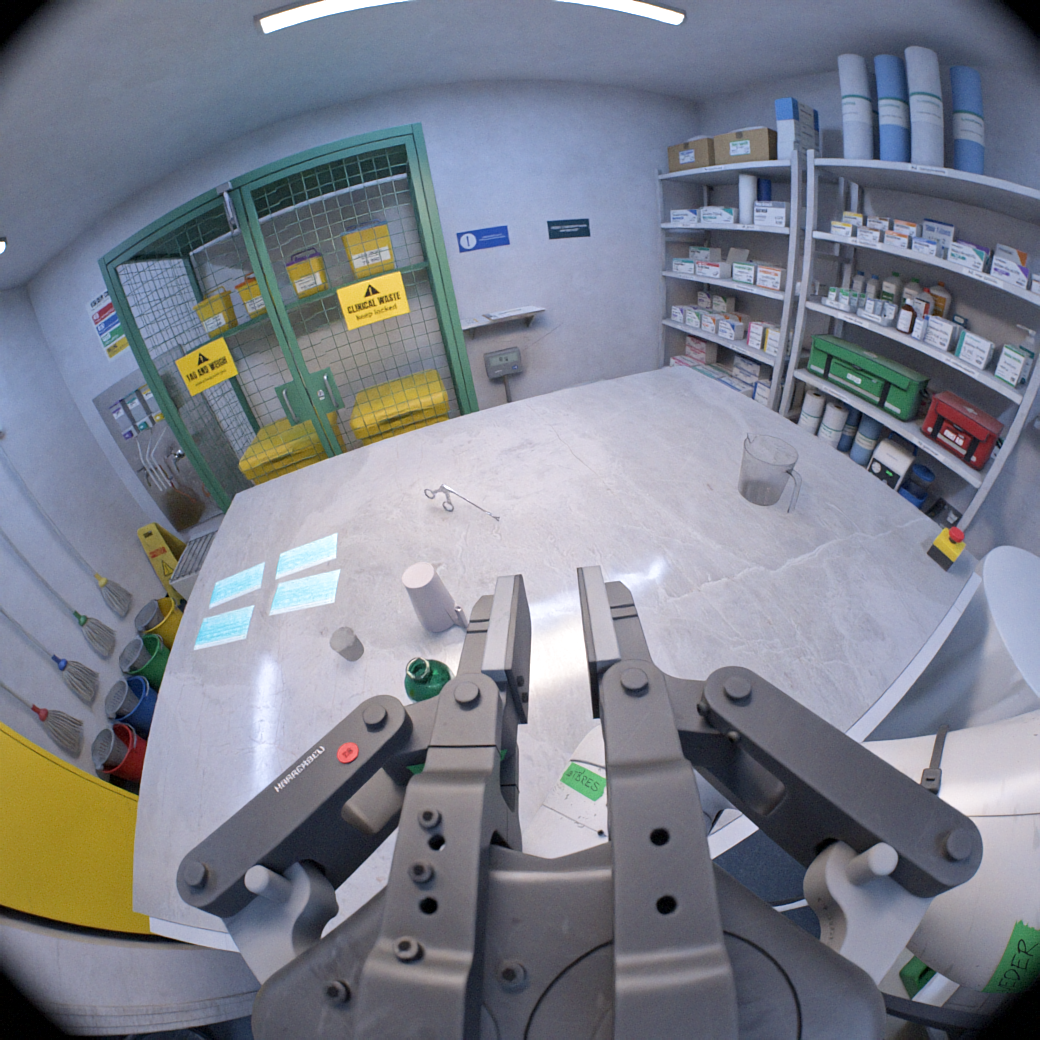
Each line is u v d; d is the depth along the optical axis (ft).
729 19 1.598
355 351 6.215
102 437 4.787
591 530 2.498
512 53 2.940
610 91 4.232
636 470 2.952
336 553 2.660
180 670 1.869
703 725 0.179
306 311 5.443
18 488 2.602
